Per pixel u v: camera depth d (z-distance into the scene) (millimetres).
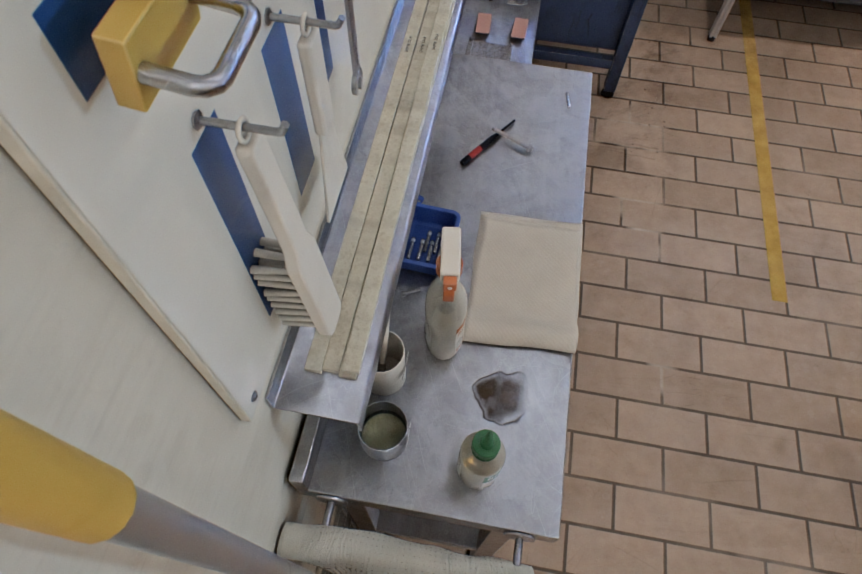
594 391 1785
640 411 1758
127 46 244
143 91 267
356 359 682
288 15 457
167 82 258
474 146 1121
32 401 293
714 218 2106
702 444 1714
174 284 387
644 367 1826
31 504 182
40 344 292
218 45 392
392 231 769
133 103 271
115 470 234
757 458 1698
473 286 970
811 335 1891
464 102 1176
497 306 952
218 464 545
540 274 983
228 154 433
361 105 858
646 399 1776
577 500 1632
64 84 262
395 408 826
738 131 2311
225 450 557
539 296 963
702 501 1637
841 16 2664
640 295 1948
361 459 835
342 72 689
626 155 2240
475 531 1307
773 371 1828
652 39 2562
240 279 493
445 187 1072
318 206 682
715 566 1559
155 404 413
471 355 915
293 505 850
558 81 1211
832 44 2571
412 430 857
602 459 1687
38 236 279
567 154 1116
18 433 172
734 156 2249
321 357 691
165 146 350
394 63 944
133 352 375
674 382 1804
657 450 1703
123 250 326
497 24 1673
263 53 464
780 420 1754
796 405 1777
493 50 1606
